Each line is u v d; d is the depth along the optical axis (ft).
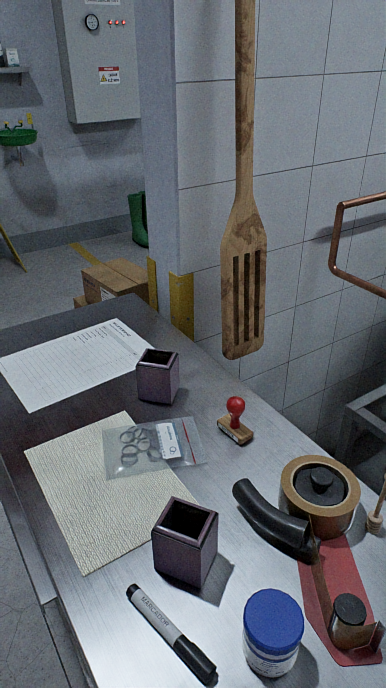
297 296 4.551
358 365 5.795
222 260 3.397
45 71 11.043
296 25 3.229
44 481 2.372
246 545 2.075
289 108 3.508
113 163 12.928
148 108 3.280
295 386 5.242
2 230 10.982
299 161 3.794
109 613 1.833
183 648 1.674
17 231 12.347
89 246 13.103
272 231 3.981
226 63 3.076
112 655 1.708
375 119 4.047
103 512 2.214
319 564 1.832
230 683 1.631
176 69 2.915
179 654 1.679
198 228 3.549
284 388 5.141
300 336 4.871
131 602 1.868
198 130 3.183
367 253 4.855
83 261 12.220
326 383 5.575
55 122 11.659
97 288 6.772
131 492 2.310
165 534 1.820
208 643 1.740
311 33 3.322
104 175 12.942
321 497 2.099
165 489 2.324
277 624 1.580
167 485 2.345
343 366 5.611
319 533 2.065
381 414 6.795
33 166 11.841
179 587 1.918
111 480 2.374
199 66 2.986
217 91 3.131
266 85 3.313
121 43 11.084
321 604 1.815
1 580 5.019
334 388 5.729
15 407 2.865
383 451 6.151
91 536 2.107
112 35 10.902
